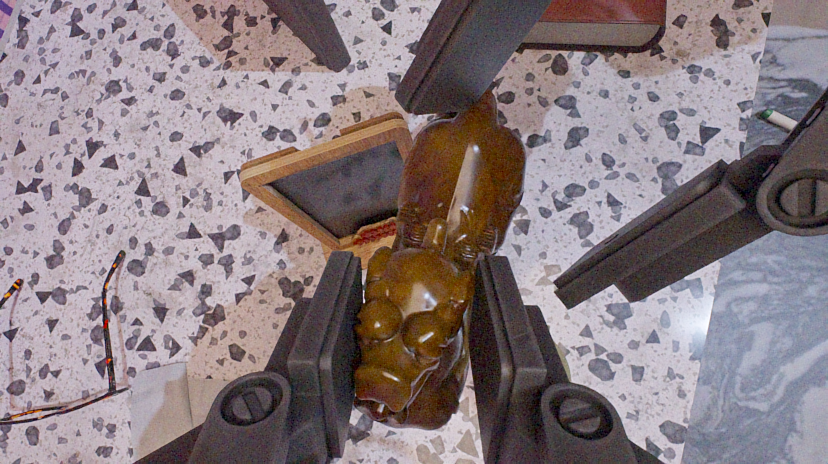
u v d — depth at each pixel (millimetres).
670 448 347
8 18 514
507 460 71
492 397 76
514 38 106
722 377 349
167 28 479
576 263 96
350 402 92
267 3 450
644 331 362
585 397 66
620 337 364
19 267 460
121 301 436
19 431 431
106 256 447
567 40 401
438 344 85
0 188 479
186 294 427
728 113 379
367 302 88
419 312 91
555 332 372
